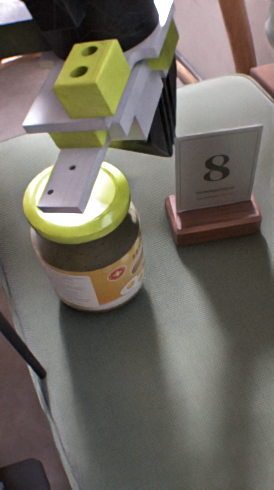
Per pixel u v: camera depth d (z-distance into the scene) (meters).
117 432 0.304
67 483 0.685
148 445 0.296
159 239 0.389
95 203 0.272
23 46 0.232
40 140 0.466
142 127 0.238
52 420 0.322
